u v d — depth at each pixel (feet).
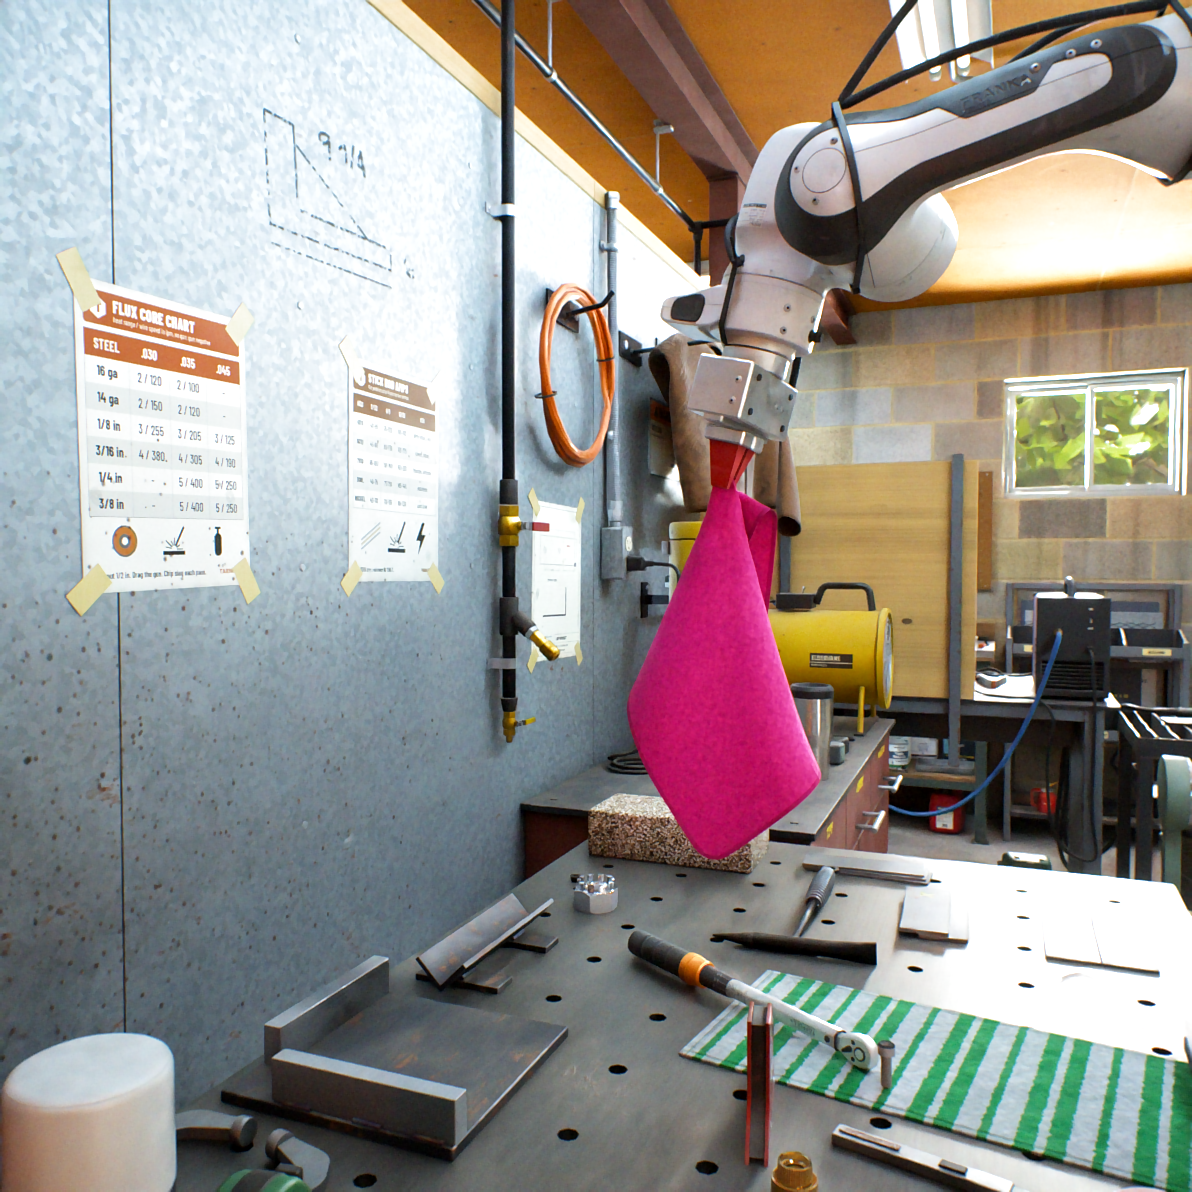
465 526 5.056
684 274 8.368
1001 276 15.548
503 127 5.240
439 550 4.828
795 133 2.728
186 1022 3.368
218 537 3.472
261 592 3.679
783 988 3.188
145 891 3.200
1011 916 3.852
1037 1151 2.306
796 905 3.978
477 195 5.126
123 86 3.082
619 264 6.995
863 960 3.397
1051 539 16.770
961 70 8.448
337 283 4.071
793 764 2.782
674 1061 2.738
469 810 5.133
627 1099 2.545
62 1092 1.313
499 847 5.444
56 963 2.902
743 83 9.265
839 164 2.330
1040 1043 2.822
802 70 9.019
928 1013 3.011
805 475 10.403
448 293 4.874
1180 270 15.228
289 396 3.808
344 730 4.152
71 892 2.946
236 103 3.530
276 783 3.768
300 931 3.909
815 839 5.035
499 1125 2.428
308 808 3.944
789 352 2.827
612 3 6.966
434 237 4.750
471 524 5.112
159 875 3.252
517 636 5.610
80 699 2.966
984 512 17.057
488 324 5.251
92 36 2.976
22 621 2.788
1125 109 2.122
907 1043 2.823
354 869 4.229
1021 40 8.497
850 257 2.439
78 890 2.968
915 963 3.404
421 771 4.705
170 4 3.249
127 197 3.101
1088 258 14.622
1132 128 2.158
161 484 3.236
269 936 3.744
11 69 2.738
